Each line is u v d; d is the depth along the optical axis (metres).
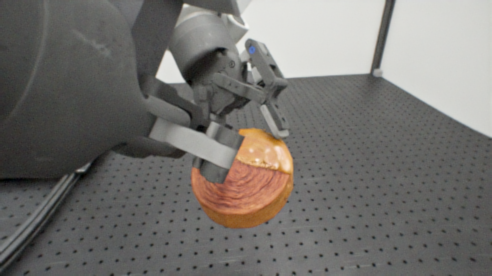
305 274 0.411
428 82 0.943
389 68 1.160
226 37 0.308
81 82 0.078
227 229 0.487
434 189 0.569
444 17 0.871
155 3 0.115
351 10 1.118
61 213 0.528
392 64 1.137
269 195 0.244
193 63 0.299
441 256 0.435
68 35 0.074
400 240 0.461
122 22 0.097
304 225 0.492
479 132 0.771
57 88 0.073
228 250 0.450
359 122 0.839
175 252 0.448
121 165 0.664
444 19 0.871
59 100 0.075
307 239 0.466
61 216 0.521
